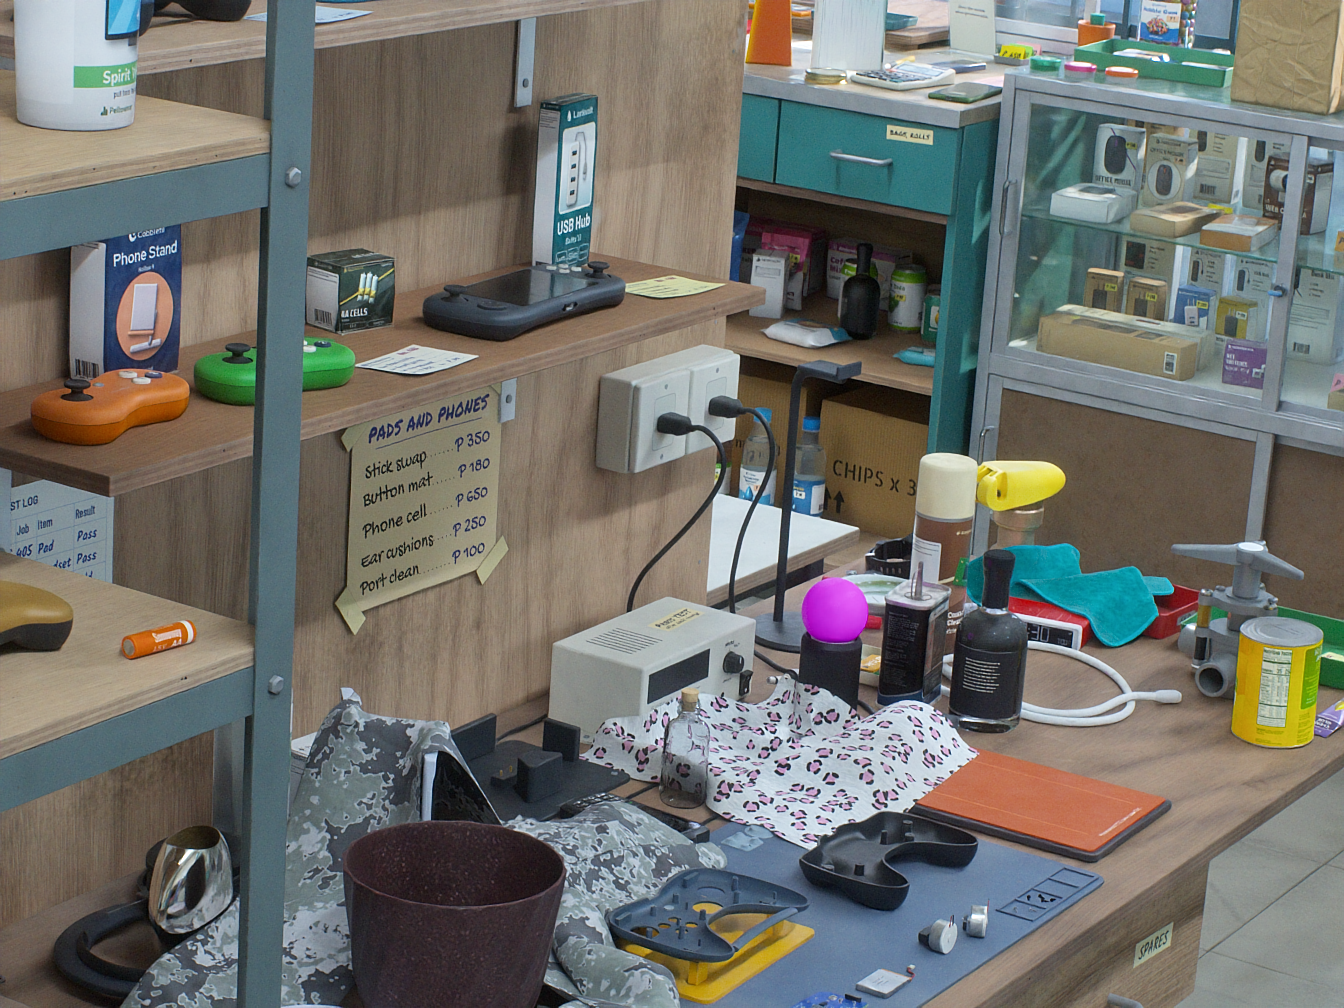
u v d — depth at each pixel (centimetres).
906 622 308.6
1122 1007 279.8
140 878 258.6
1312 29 515.9
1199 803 293.7
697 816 283.2
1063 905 269.0
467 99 280.7
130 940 251.7
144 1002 238.2
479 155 283.9
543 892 232.0
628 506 315.9
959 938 261.3
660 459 310.3
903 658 309.6
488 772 288.5
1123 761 302.6
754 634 310.5
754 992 249.3
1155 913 285.5
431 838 243.3
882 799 286.2
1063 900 269.6
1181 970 293.6
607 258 295.9
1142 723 312.8
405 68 272.6
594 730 299.4
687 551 326.9
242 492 266.2
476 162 283.7
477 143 283.3
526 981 234.3
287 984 241.0
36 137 190.7
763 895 260.4
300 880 252.1
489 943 230.4
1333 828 496.6
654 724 298.2
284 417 203.1
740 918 261.3
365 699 286.4
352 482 277.7
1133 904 272.8
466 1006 232.0
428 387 249.7
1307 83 518.0
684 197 312.8
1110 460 546.4
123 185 186.8
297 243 200.6
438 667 294.7
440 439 287.2
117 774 260.4
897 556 354.8
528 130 289.2
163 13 231.8
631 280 288.0
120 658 202.1
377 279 264.2
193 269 255.5
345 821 254.2
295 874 252.8
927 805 286.3
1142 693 316.7
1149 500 544.0
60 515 248.1
